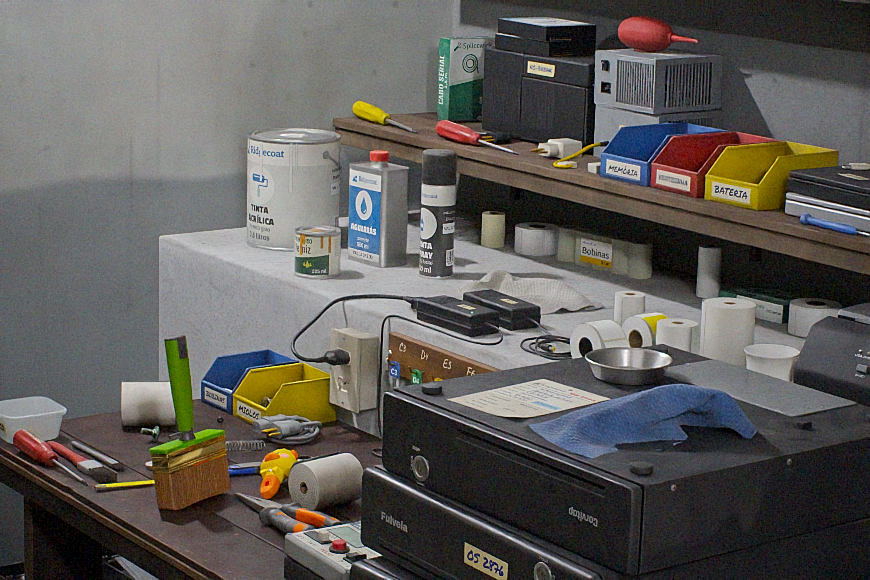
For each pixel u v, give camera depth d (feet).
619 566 6.677
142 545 8.930
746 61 10.995
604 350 8.026
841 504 7.206
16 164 11.478
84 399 12.008
